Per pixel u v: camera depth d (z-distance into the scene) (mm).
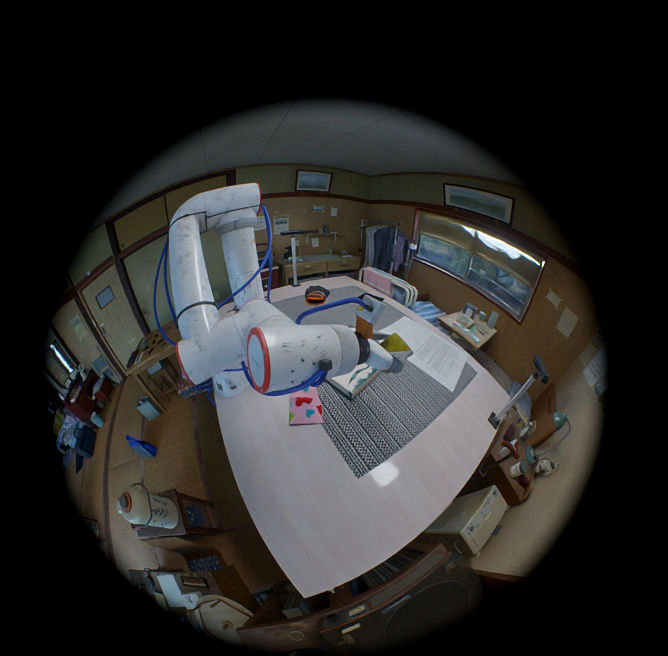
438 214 1186
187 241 193
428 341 787
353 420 518
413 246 1633
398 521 320
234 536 782
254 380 223
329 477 410
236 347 244
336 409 543
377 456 444
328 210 1857
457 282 1549
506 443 470
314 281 1282
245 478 394
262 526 312
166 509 441
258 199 254
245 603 341
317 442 474
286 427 502
